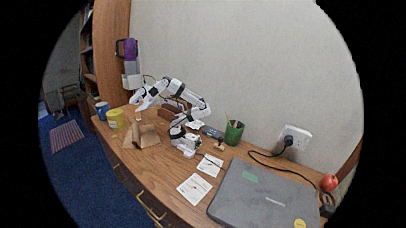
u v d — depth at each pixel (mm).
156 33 627
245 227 204
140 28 686
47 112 1699
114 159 496
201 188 324
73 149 1158
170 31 571
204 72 559
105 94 779
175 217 277
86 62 1058
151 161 390
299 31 287
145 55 751
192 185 330
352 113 255
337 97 283
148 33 662
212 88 568
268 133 490
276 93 417
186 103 619
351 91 240
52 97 1637
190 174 366
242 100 507
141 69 831
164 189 307
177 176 353
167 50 631
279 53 358
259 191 290
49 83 1507
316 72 306
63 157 992
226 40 445
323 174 365
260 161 442
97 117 585
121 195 873
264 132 500
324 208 208
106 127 518
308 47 291
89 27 752
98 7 456
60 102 1816
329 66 269
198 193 309
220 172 384
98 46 599
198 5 436
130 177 406
